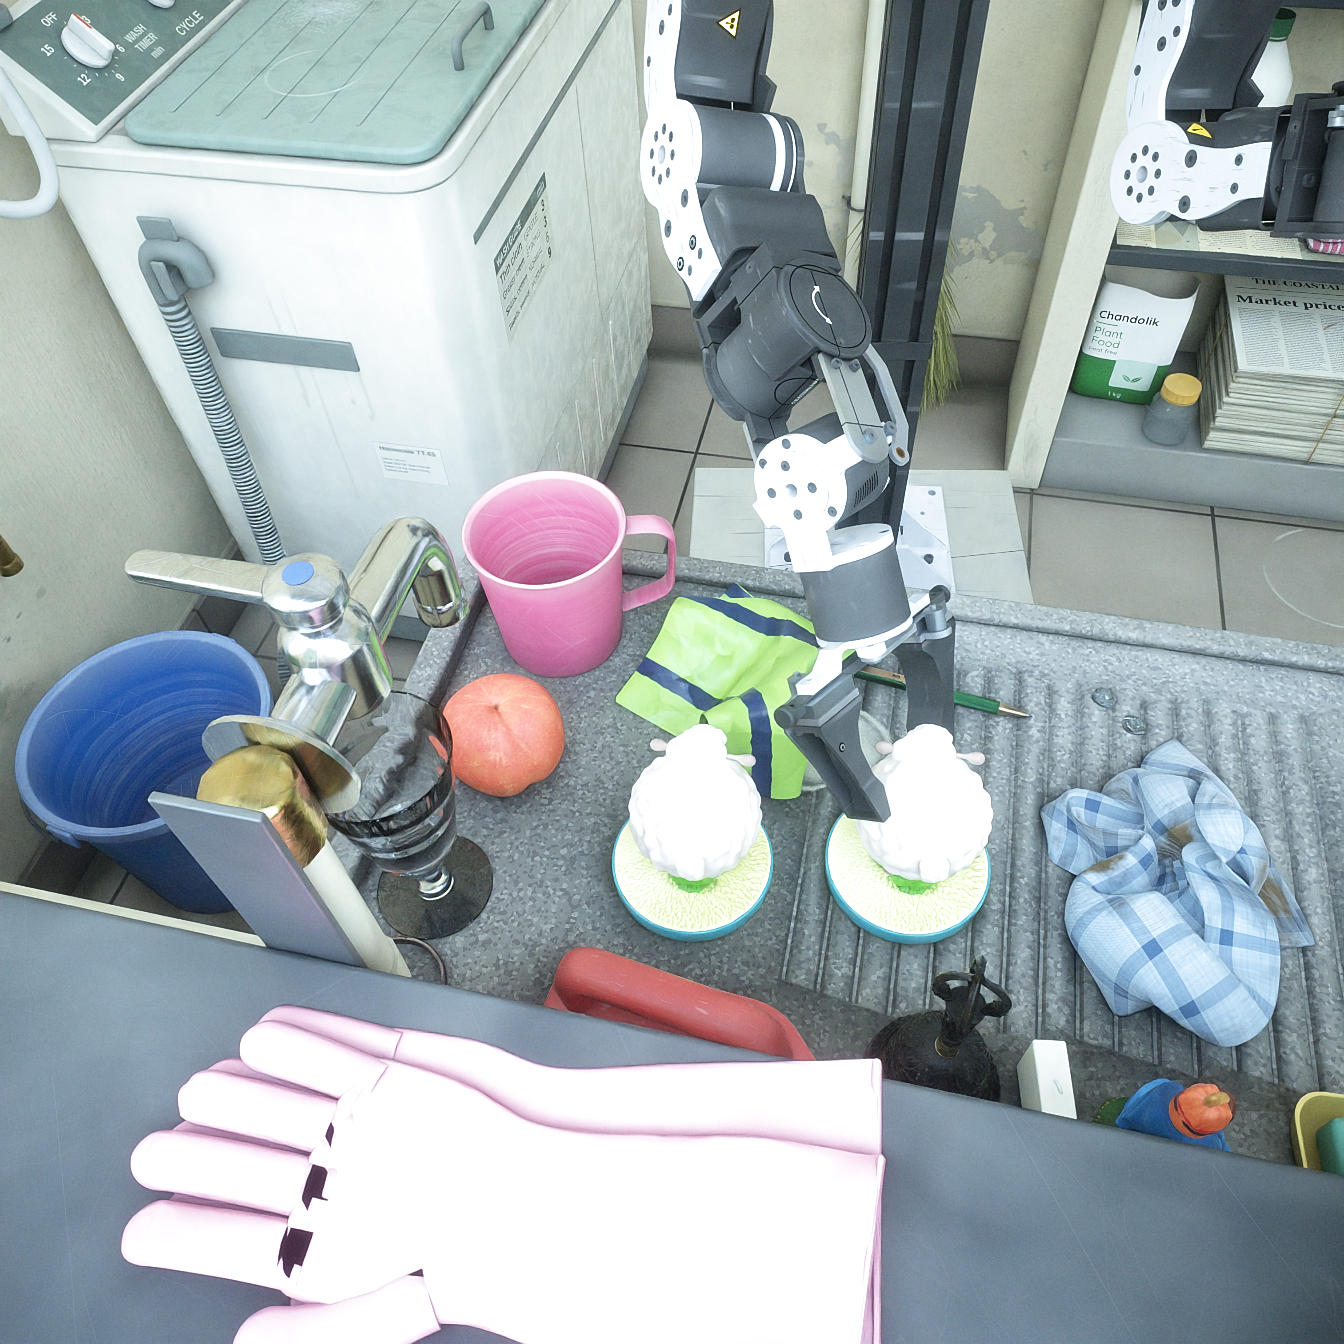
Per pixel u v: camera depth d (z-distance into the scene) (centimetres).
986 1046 59.4
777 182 65.9
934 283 85.8
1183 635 80.9
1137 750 76.4
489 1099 38.4
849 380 58.8
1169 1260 35.3
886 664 81.9
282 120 111.1
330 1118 37.8
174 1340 35.1
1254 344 168.8
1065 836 71.3
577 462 170.9
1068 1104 57.9
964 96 74.5
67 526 141.1
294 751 37.5
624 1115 38.5
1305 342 168.6
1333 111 55.7
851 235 189.3
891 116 75.9
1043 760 76.4
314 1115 37.9
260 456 145.4
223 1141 37.8
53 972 43.0
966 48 72.1
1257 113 61.1
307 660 39.2
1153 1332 34.2
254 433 142.1
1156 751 75.5
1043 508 189.0
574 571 86.3
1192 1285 34.9
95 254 124.9
